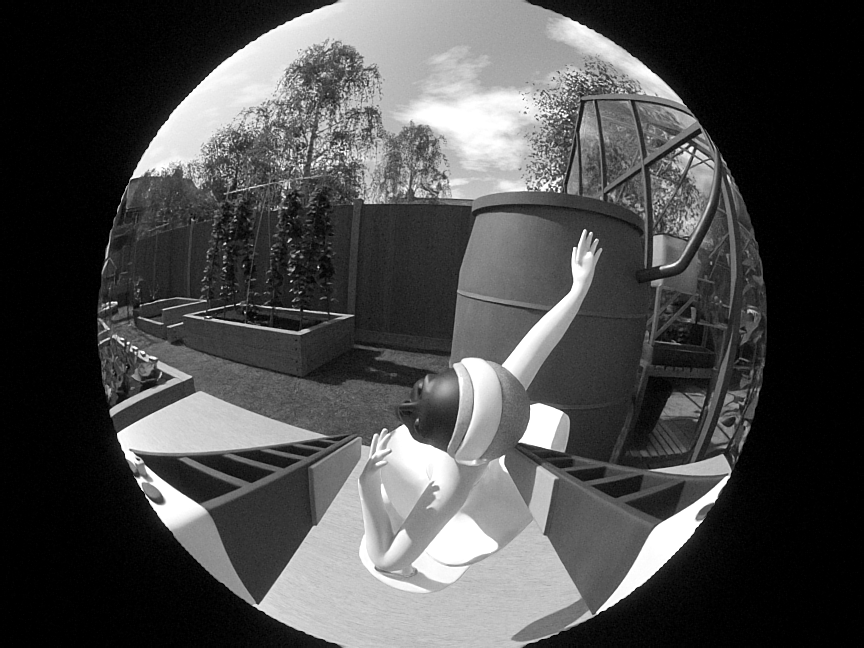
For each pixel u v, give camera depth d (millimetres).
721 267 2961
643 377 1165
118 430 720
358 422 2148
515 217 688
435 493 86
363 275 4184
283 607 173
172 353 2884
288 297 4479
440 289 4020
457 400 67
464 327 810
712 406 526
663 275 577
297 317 3791
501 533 100
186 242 4829
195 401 596
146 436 379
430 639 169
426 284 4046
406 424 81
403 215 3962
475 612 216
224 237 3574
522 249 670
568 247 626
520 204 673
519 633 165
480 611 217
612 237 620
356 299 4260
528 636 153
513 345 688
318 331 3110
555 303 635
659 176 2200
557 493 51
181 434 449
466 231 3846
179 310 3737
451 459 90
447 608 225
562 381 650
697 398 2539
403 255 4040
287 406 2220
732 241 448
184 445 420
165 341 3261
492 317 721
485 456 68
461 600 238
